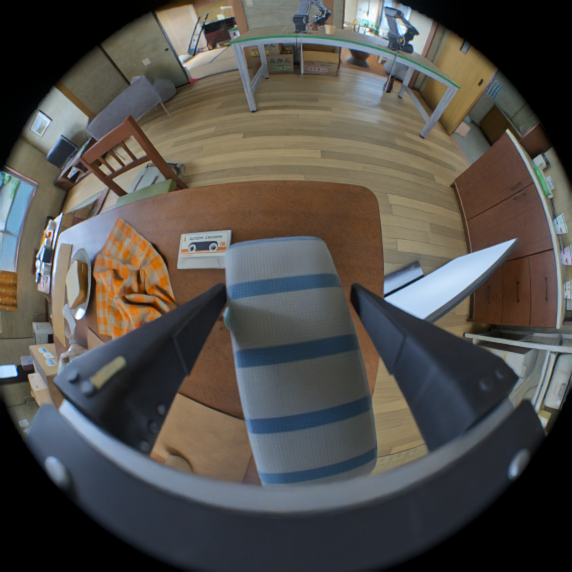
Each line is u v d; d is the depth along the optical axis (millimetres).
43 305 1124
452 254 961
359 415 67
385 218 1010
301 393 70
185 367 54
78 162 1006
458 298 368
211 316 81
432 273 869
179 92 1307
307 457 59
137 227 346
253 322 82
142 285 310
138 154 1213
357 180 1040
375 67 1188
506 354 460
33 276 898
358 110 1096
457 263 729
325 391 71
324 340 79
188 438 296
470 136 1017
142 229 344
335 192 321
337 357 77
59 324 353
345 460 58
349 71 1177
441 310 370
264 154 1094
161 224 340
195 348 63
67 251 371
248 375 74
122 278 327
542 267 232
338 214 318
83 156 327
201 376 310
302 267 94
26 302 725
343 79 1156
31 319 809
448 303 370
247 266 94
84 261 346
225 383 307
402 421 893
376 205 315
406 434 876
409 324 54
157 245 337
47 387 336
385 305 71
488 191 578
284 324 82
